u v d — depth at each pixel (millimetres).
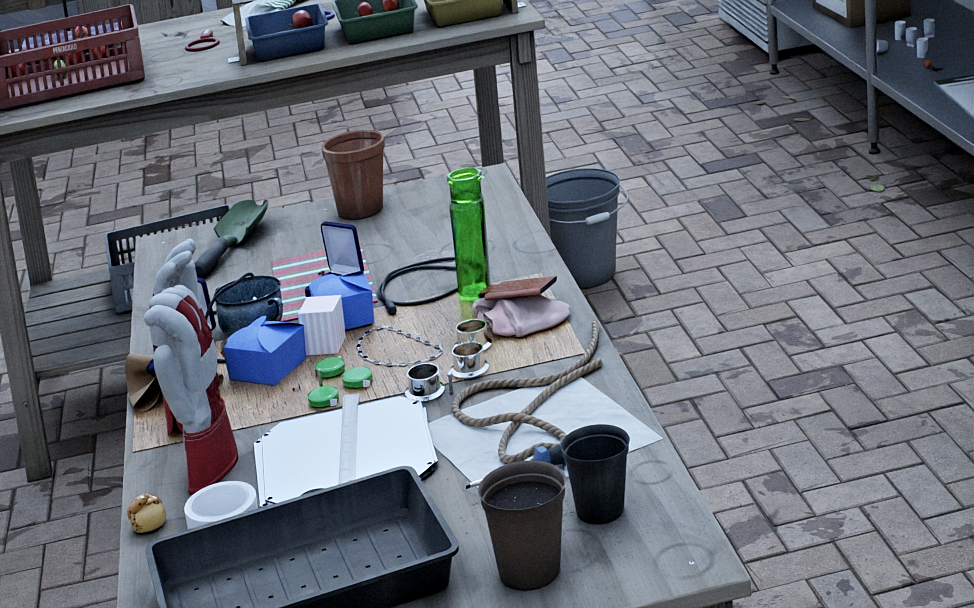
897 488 3909
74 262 6036
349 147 3378
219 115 4370
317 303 2777
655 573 2059
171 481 2447
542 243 3073
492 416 2445
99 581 4030
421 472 2345
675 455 2311
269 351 2666
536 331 2721
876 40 5780
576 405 2481
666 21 7838
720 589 2017
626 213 5711
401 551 2182
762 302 4923
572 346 2662
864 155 5894
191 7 7517
